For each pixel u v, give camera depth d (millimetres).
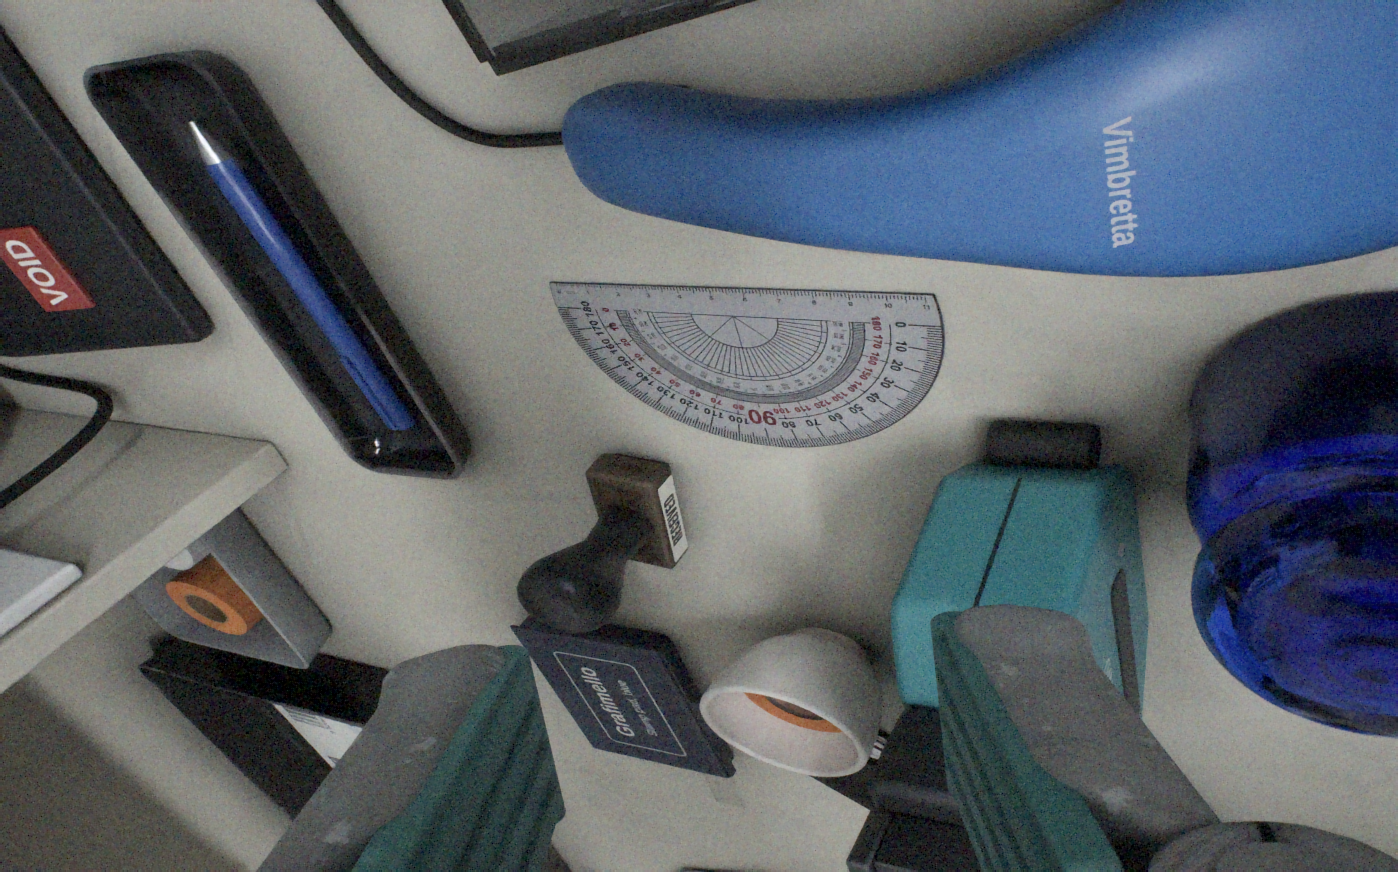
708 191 230
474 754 96
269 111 338
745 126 218
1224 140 181
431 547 503
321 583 580
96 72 330
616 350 354
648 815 639
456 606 537
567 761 627
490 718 101
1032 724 87
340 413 428
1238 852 68
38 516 471
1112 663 295
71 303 421
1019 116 184
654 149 236
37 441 531
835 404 334
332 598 589
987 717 91
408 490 473
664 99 244
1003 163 189
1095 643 276
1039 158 187
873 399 325
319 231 349
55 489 488
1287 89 176
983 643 102
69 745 668
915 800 258
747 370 338
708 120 226
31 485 445
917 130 193
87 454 510
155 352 472
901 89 252
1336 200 191
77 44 350
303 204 343
